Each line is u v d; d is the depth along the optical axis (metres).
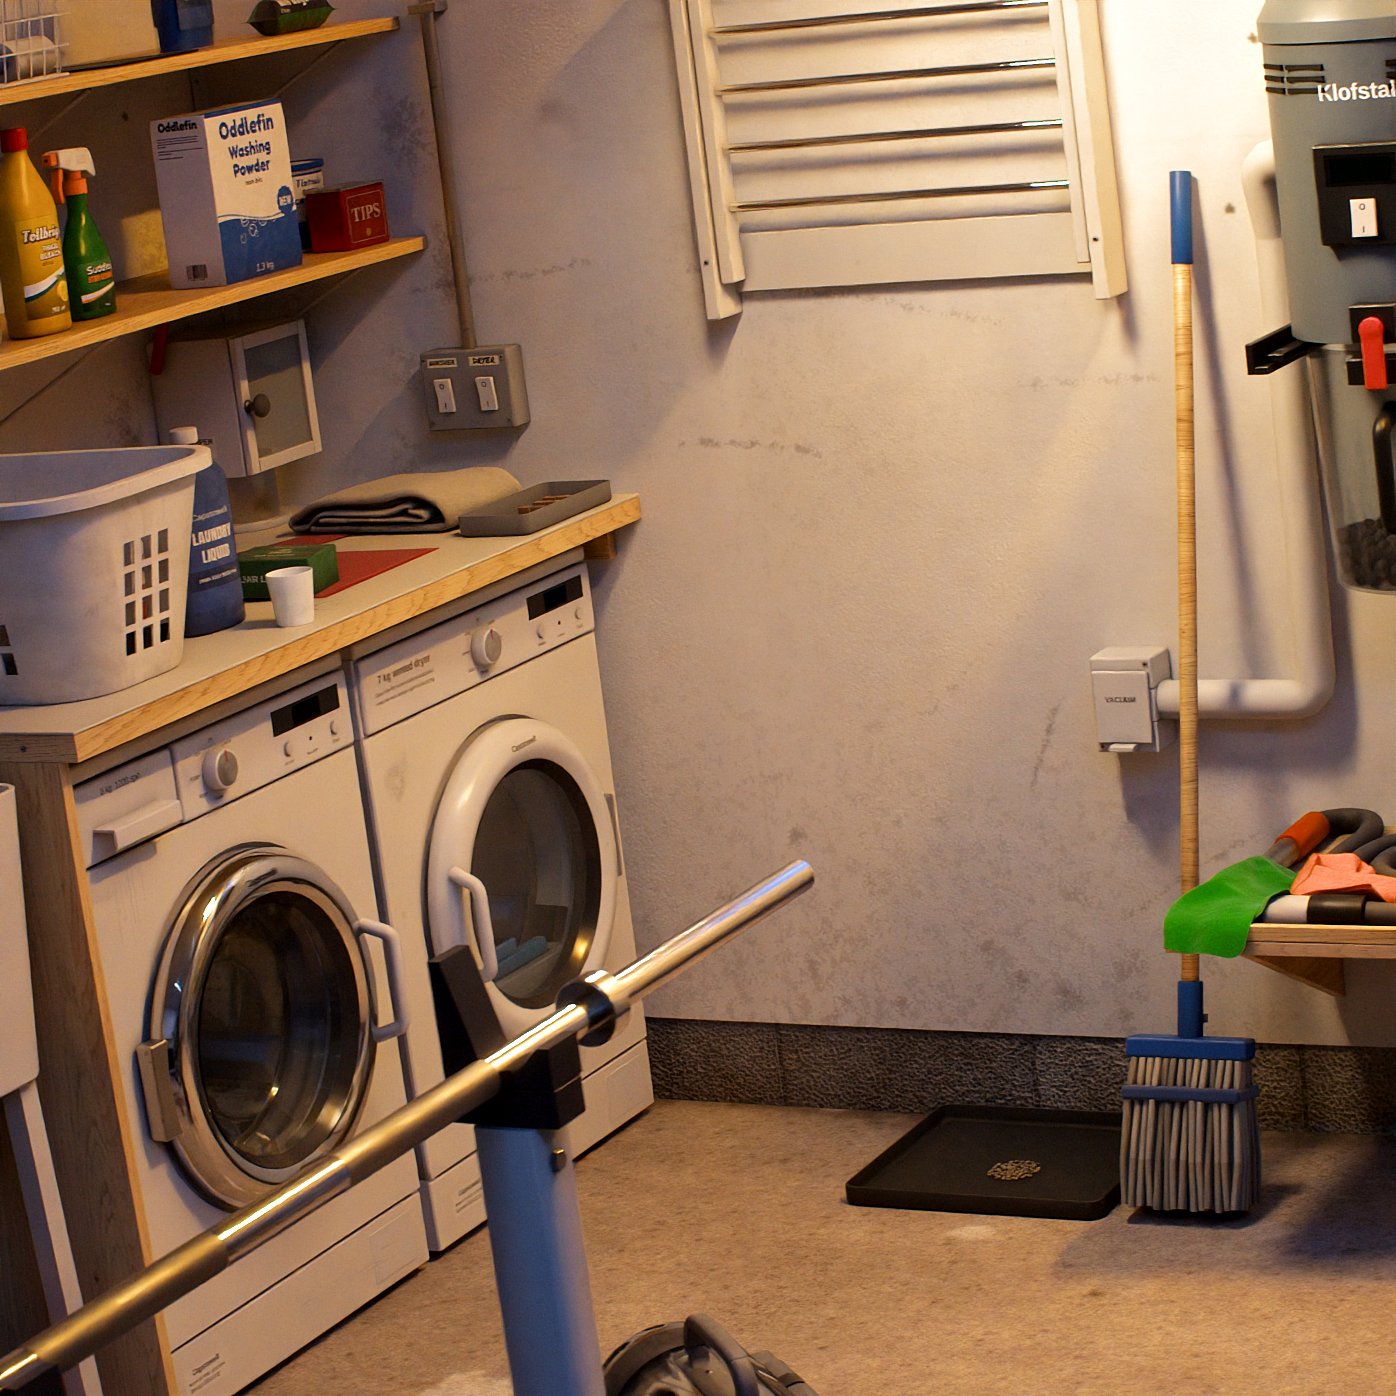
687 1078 5.482
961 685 5.097
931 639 5.102
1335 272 4.338
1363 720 4.825
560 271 5.238
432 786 4.930
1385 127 4.257
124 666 4.336
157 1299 2.213
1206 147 4.731
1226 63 4.689
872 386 5.049
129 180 5.286
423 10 5.198
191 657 4.489
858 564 5.127
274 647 4.489
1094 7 4.743
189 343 5.281
